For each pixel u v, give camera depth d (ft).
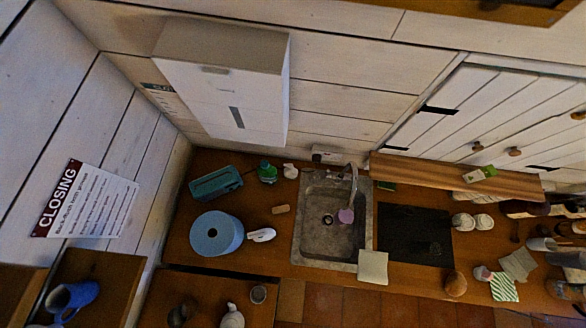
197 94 1.751
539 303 3.352
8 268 1.109
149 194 2.915
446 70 1.698
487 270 3.365
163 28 1.511
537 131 2.221
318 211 4.196
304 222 4.115
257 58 1.467
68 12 1.647
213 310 3.104
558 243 3.354
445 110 2.082
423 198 3.807
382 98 2.099
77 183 1.935
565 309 3.344
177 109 2.780
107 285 1.840
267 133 2.245
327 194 4.182
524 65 1.575
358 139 2.957
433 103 2.017
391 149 3.005
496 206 3.827
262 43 1.513
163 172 3.152
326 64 1.793
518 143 2.470
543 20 1.225
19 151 1.517
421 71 1.739
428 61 1.644
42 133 1.634
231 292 3.188
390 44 1.550
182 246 3.358
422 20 1.368
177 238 3.392
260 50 1.492
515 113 2.009
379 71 1.792
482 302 3.315
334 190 3.897
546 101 1.825
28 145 1.561
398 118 2.372
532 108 1.924
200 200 3.333
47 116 1.651
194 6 1.471
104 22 1.688
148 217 2.961
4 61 1.387
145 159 2.749
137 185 2.662
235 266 3.303
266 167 2.996
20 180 1.544
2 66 1.381
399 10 1.329
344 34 1.541
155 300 3.109
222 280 3.233
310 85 2.054
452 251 3.525
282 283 5.900
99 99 2.041
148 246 3.045
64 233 1.884
